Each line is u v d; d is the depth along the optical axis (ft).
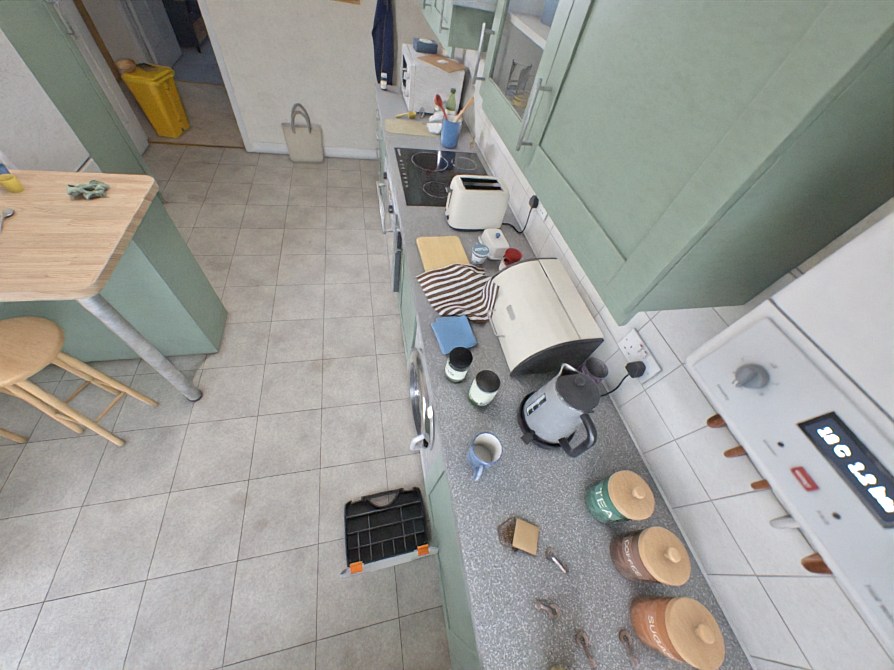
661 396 2.953
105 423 5.294
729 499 2.442
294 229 8.809
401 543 4.943
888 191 1.568
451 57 5.267
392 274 6.454
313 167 10.777
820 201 1.531
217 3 7.996
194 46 14.696
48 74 5.491
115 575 4.253
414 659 4.222
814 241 1.794
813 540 1.263
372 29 8.737
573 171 2.424
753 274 1.955
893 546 1.049
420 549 4.053
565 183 2.486
